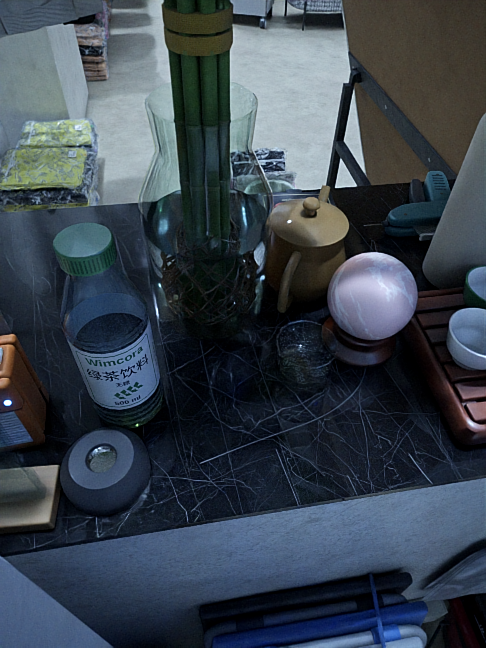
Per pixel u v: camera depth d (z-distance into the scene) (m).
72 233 0.322
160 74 3.255
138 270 0.599
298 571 0.625
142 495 0.407
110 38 3.706
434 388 0.474
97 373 0.377
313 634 0.671
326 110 2.942
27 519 0.376
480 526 0.610
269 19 4.123
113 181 2.346
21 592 0.217
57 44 2.222
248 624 0.671
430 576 0.806
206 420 0.457
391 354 0.510
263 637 0.660
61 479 0.396
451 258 0.549
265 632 0.664
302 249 0.498
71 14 1.527
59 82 2.199
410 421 0.462
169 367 0.499
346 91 1.284
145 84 3.137
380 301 0.437
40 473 0.401
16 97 2.215
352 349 0.502
